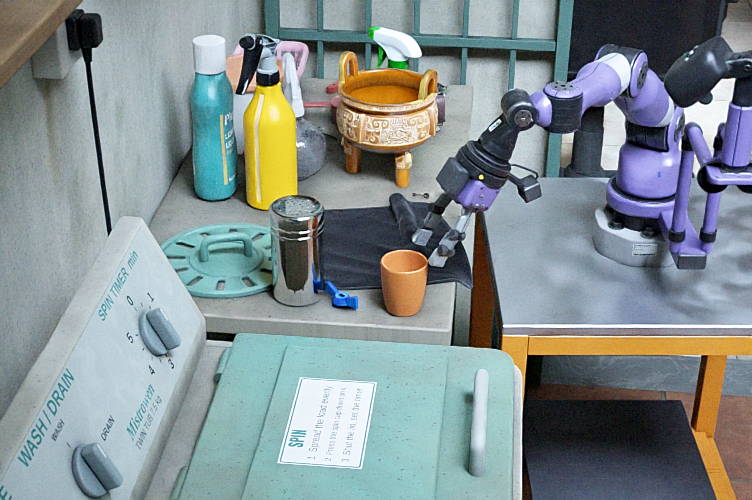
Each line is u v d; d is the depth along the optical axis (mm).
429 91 1933
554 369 2883
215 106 1857
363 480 1272
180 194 1950
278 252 1643
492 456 1315
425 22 2481
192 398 1427
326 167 2037
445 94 2136
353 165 2011
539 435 2273
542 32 2468
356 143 1939
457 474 1289
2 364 1358
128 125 1777
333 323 1644
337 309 1670
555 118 1535
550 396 2803
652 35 3028
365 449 1315
